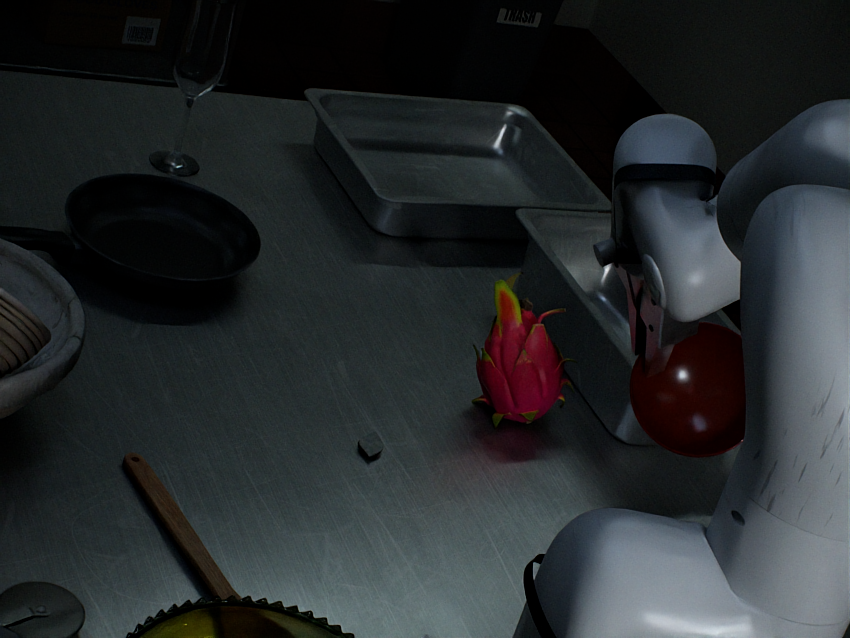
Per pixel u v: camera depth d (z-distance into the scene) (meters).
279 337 1.714
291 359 1.687
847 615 0.857
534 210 1.893
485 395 1.703
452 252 1.973
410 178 2.097
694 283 1.180
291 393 1.638
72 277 1.694
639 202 1.215
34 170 1.847
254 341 1.695
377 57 4.732
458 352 1.792
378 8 4.682
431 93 4.407
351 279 1.853
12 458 1.436
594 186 2.087
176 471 1.487
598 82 4.916
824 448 0.808
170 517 1.415
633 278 1.385
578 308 1.785
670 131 1.228
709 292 1.185
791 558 0.830
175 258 1.772
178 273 1.750
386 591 1.436
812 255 0.813
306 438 1.584
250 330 1.709
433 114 2.167
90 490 1.432
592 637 0.833
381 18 4.705
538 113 4.739
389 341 1.770
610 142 4.719
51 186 1.829
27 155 1.870
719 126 4.399
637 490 1.675
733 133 4.345
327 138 2.045
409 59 4.521
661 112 4.627
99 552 1.371
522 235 2.033
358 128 2.125
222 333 1.690
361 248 1.917
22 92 1.989
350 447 1.593
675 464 1.735
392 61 4.617
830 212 0.832
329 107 2.094
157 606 1.339
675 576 0.841
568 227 1.915
